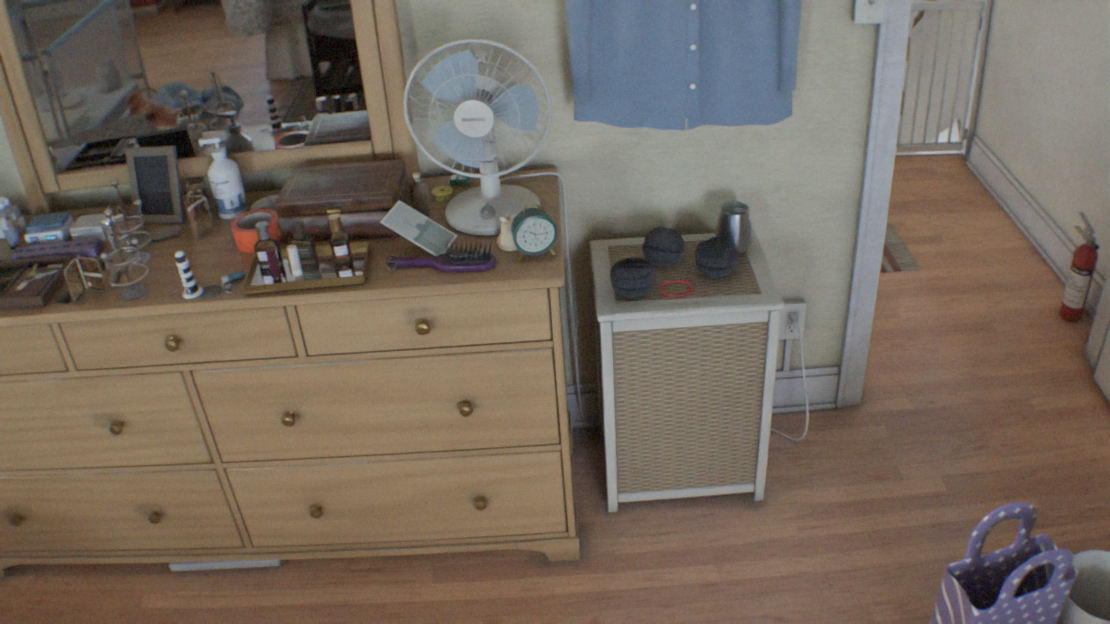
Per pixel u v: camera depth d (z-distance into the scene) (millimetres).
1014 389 2833
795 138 2347
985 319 3138
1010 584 1763
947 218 3703
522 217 1930
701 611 2233
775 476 2591
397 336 1985
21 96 2069
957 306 3207
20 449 2108
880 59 2213
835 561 2334
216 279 1971
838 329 2680
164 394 2038
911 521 2425
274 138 2191
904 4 2142
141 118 2136
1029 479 2517
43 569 2376
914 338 3070
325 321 1955
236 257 2042
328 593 2315
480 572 2360
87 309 1901
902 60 2221
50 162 2171
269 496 2221
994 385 2854
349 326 1965
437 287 1911
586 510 2522
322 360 2011
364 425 2113
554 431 2151
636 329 2193
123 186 2308
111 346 1959
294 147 2208
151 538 2288
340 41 2073
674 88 2109
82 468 2152
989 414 2747
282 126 2176
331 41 2071
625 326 2187
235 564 2373
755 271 2278
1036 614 1874
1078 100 3118
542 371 2056
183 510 2237
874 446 2666
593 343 2660
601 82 2116
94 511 2229
